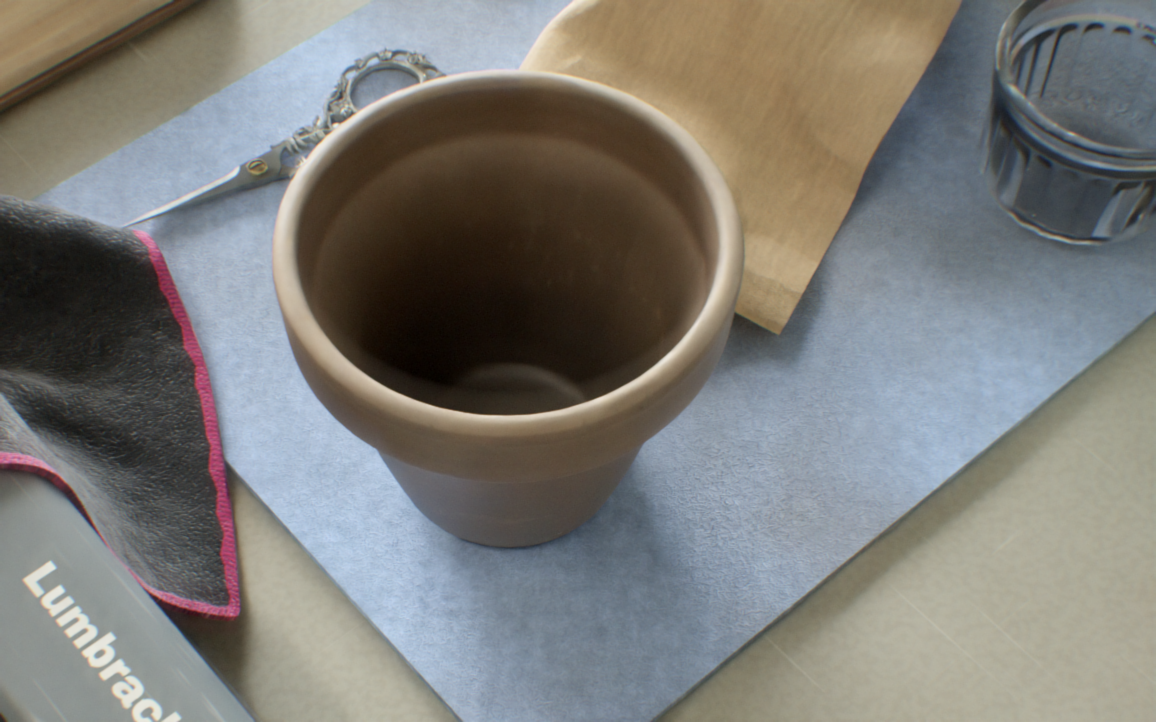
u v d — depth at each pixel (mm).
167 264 542
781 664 475
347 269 453
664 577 485
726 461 504
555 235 480
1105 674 473
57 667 403
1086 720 466
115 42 588
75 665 403
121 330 525
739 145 553
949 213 553
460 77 449
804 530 492
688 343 404
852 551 489
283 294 413
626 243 467
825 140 551
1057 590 487
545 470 406
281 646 478
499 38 593
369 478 501
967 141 568
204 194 552
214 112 575
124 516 485
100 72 590
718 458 505
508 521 459
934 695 470
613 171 460
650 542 490
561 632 476
